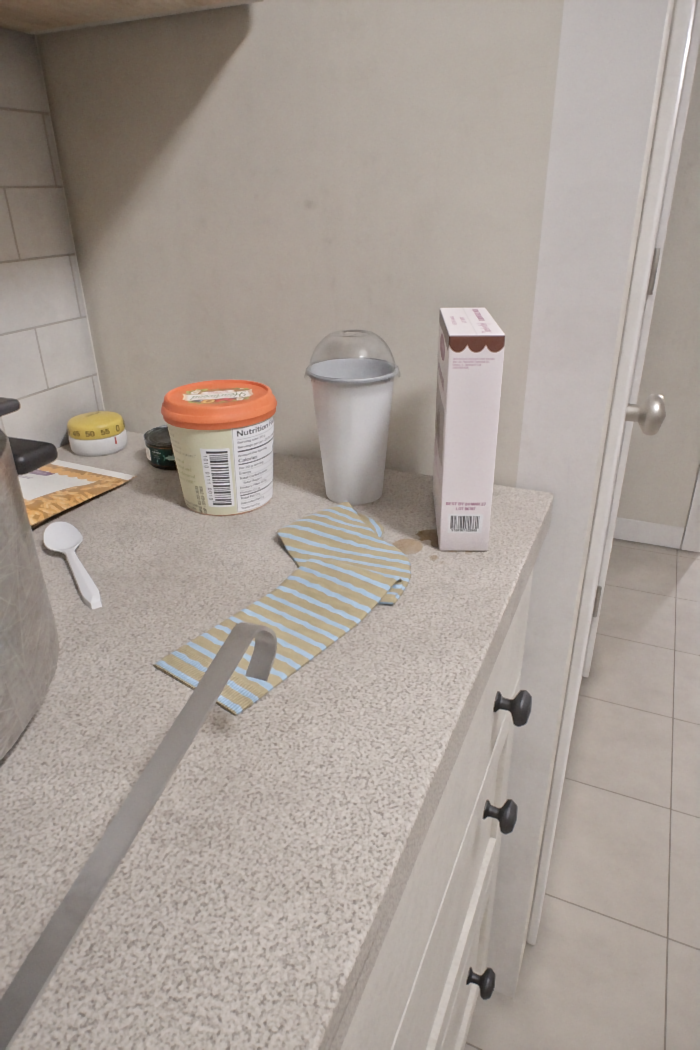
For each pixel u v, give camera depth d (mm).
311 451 835
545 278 644
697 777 1526
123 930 297
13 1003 239
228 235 761
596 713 1718
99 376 927
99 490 722
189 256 793
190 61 698
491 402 540
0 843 338
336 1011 271
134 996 272
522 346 679
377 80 633
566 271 634
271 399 666
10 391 794
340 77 645
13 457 442
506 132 607
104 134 773
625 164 581
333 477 690
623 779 1525
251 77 679
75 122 782
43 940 253
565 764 1001
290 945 290
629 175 583
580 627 894
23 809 357
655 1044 1052
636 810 1448
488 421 547
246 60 674
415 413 757
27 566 393
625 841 1380
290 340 783
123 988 275
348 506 662
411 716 415
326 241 717
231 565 588
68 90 768
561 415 691
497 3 571
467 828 605
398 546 614
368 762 382
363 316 735
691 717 1699
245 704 424
